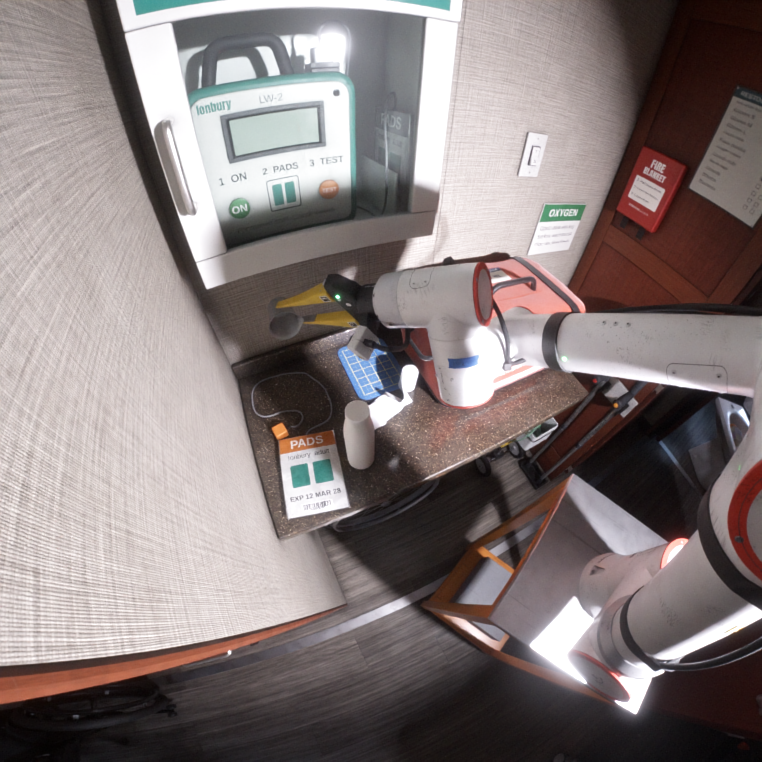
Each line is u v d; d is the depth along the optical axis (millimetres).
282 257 409
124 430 184
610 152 683
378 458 659
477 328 376
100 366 173
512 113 519
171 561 179
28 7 71
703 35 332
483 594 1072
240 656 1051
